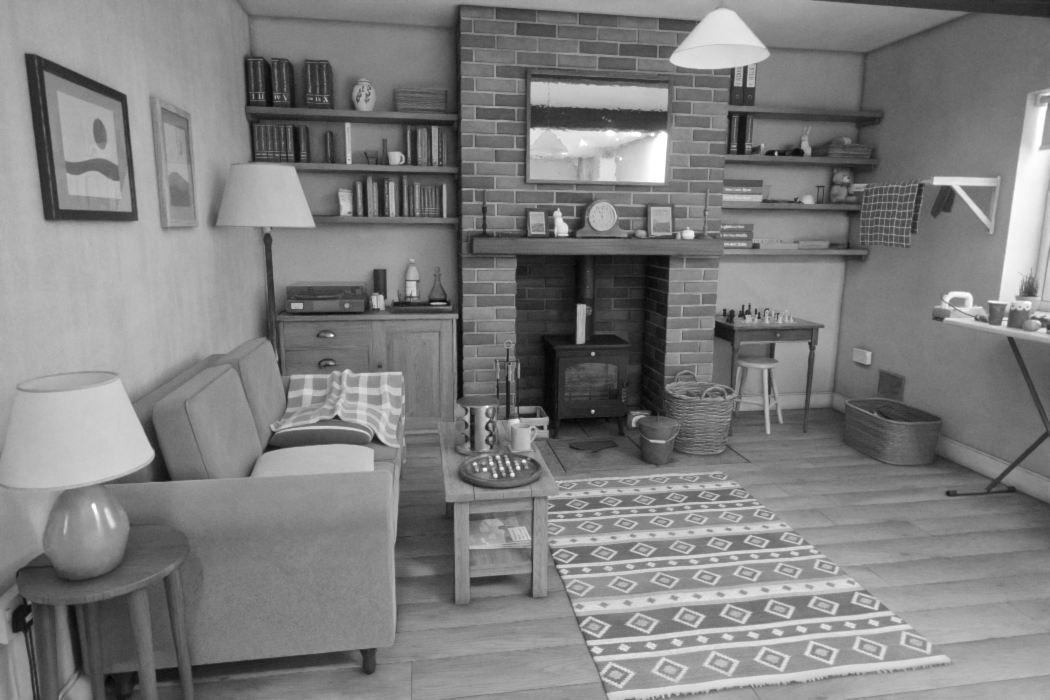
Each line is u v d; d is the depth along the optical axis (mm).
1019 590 2438
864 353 4482
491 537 2474
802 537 2835
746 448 3968
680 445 3881
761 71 4364
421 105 3838
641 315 4493
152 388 2316
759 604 2318
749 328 4050
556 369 4006
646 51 3771
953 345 3780
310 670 1959
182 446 1836
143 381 2242
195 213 2738
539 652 2053
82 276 1848
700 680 1926
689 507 3109
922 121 3977
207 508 1713
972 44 3612
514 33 3637
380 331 3808
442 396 3939
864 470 3628
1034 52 3254
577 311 3998
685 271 4049
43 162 1641
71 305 1786
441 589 2401
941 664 2018
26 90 1600
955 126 3736
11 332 1521
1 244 1491
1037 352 3269
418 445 3958
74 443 1302
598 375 4402
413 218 3917
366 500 1780
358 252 4129
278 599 1805
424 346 3868
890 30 3949
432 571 2524
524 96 3701
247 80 3732
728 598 2353
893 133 4219
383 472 1855
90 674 1634
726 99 3901
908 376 4131
